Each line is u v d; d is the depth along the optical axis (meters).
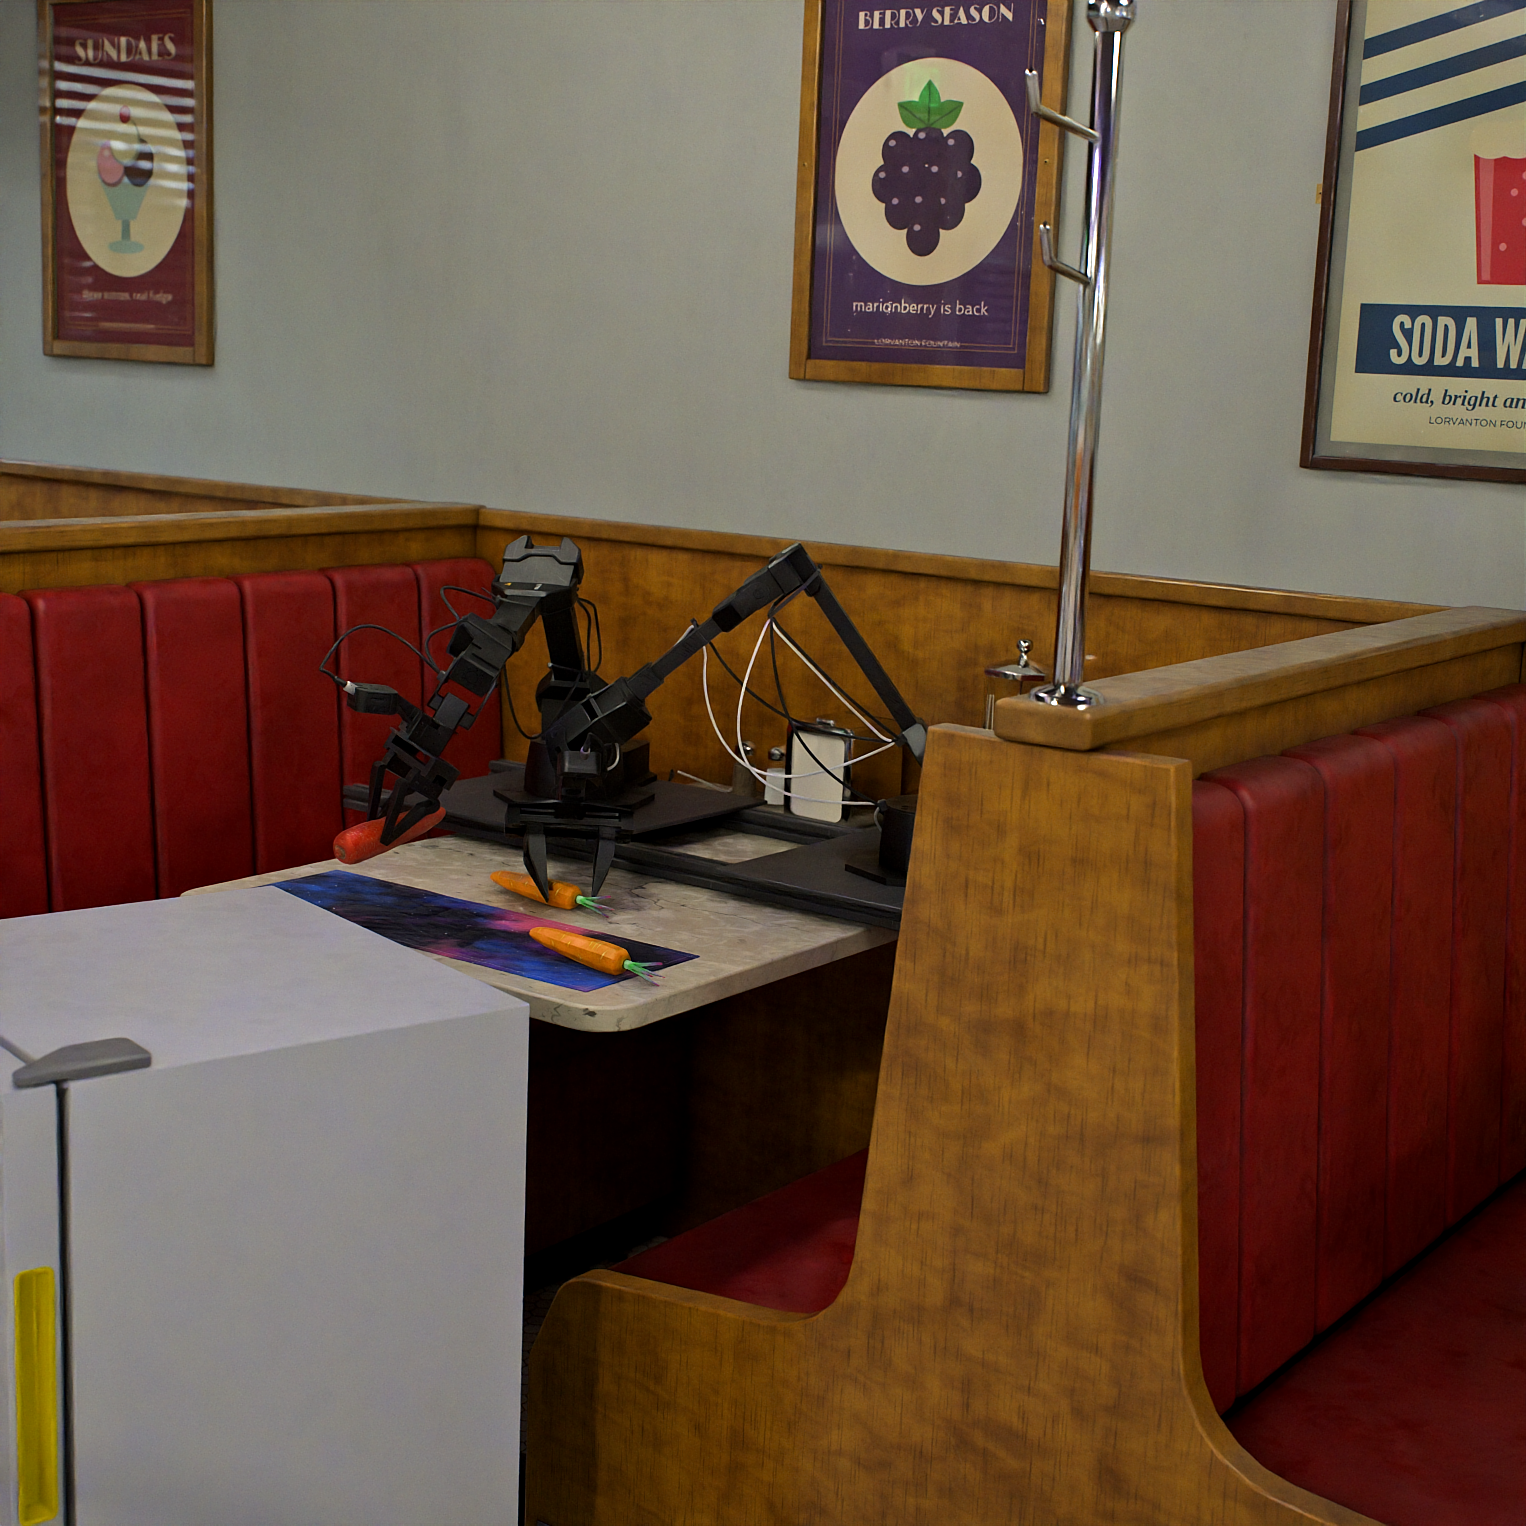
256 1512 1.849
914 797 2.816
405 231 3.740
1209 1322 2.003
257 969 2.000
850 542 3.300
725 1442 2.162
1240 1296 2.071
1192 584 2.958
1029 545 3.128
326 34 3.790
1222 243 2.909
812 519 3.335
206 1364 1.797
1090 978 1.867
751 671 3.412
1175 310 2.959
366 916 2.605
